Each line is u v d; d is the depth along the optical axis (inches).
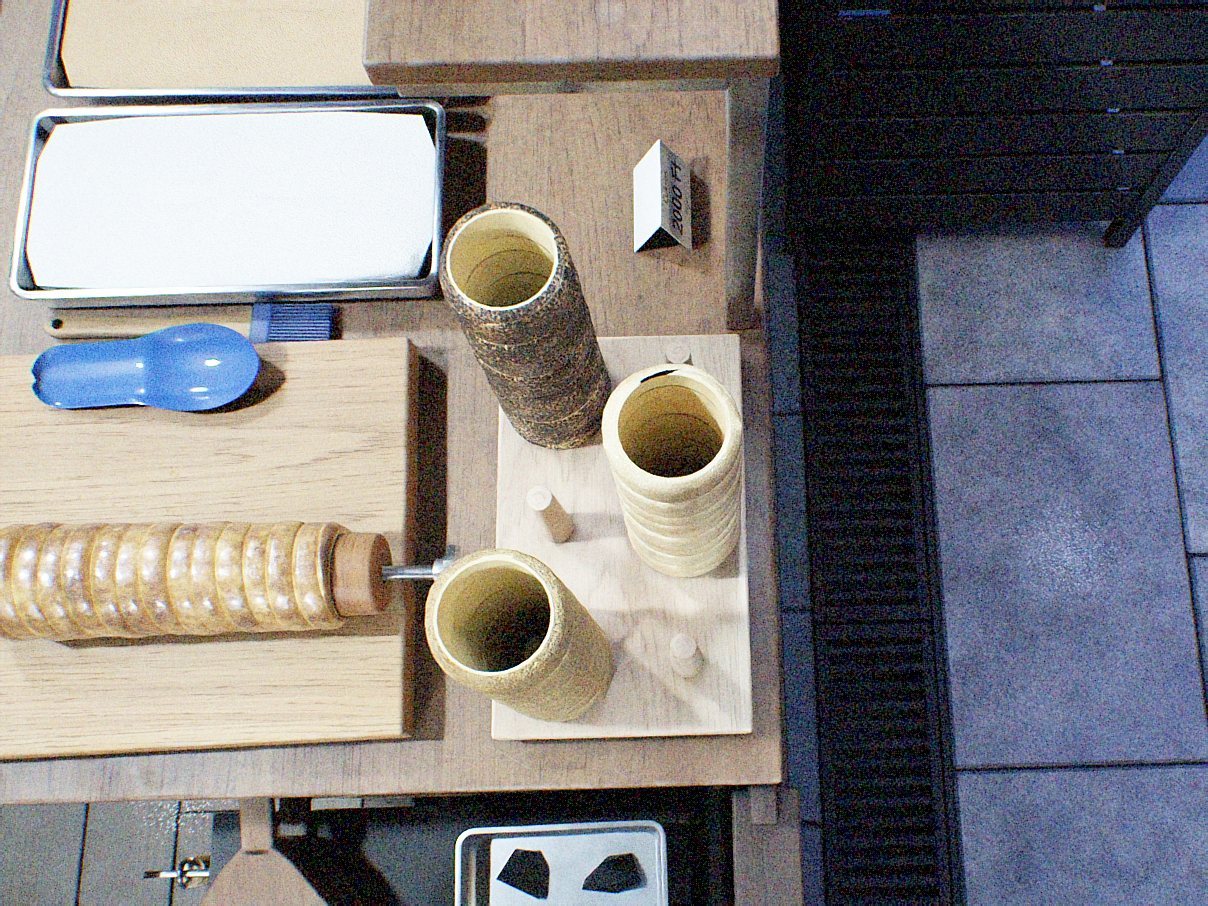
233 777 29.26
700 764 29.43
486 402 31.86
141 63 33.03
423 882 37.82
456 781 29.28
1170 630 66.12
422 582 30.57
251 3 33.61
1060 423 69.24
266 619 27.19
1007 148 60.98
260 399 30.59
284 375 30.76
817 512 67.75
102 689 28.63
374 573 27.38
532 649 25.81
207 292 31.19
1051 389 69.79
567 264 22.72
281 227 31.72
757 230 26.77
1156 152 62.16
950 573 66.87
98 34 33.33
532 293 26.74
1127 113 58.27
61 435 30.29
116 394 30.27
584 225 33.25
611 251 33.04
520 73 20.59
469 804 57.32
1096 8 76.65
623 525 29.79
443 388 31.95
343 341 31.04
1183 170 73.65
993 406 69.49
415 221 31.79
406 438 30.38
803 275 71.58
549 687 22.44
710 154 33.86
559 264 22.62
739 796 32.21
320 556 26.87
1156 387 69.87
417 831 38.23
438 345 32.28
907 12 59.40
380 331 32.37
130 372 30.35
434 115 33.00
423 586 30.54
